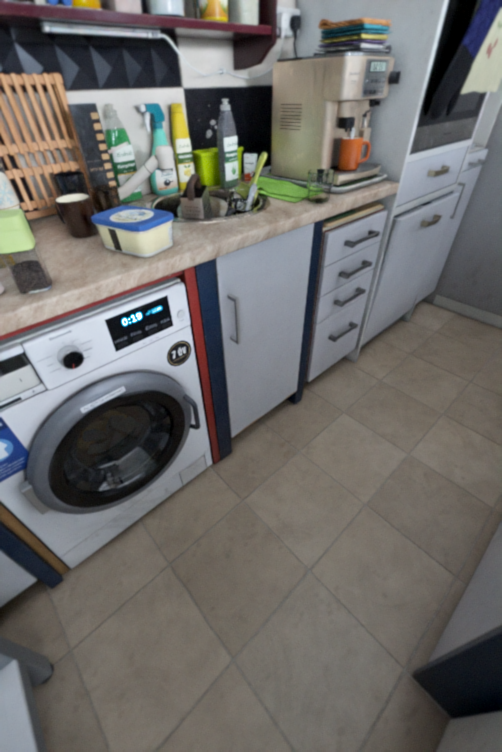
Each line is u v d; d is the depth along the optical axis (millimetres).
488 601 714
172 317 873
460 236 2056
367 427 1539
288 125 1208
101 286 686
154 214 785
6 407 702
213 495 1301
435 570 1082
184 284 870
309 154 1200
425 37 1047
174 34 1004
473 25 1014
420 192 1456
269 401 1454
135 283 735
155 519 1234
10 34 835
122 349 816
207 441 1281
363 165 1277
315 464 1397
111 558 1135
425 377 1787
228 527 1205
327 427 1546
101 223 762
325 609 1009
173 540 1175
